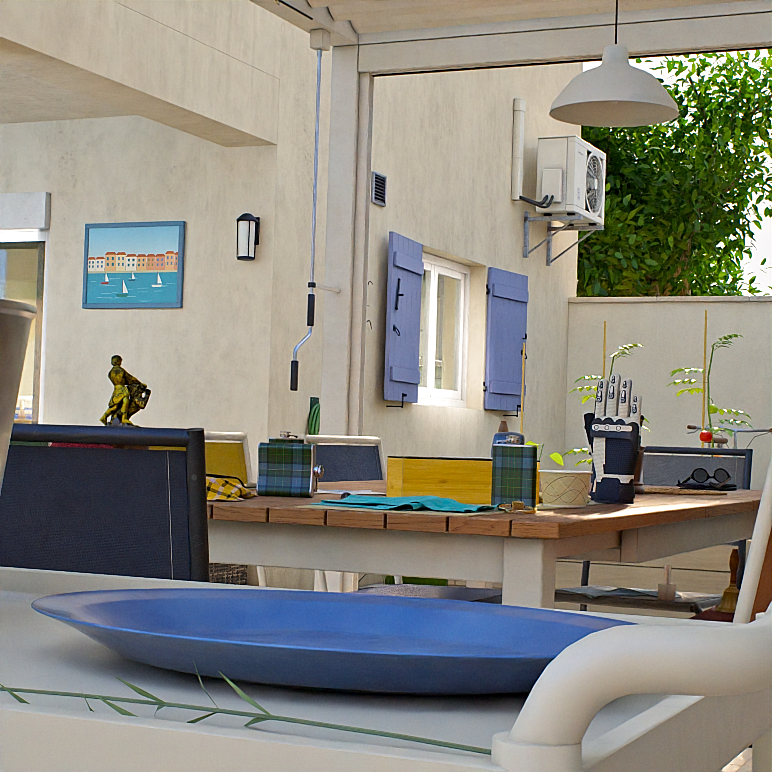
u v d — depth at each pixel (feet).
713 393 39.789
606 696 1.638
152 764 1.822
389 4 20.303
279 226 26.614
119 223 27.605
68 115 27.868
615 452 9.360
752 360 39.424
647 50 19.883
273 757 1.759
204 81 24.291
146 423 27.322
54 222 28.284
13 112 27.759
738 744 2.406
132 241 27.502
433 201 32.814
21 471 5.995
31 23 20.318
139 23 22.613
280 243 26.658
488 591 14.143
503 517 7.310
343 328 21.437
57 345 28.149
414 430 32.098
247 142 26.366
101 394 27.725
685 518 9.229
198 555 5.839
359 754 1.716
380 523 7.382
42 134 28.470
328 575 21.377
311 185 27.678
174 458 5.829
